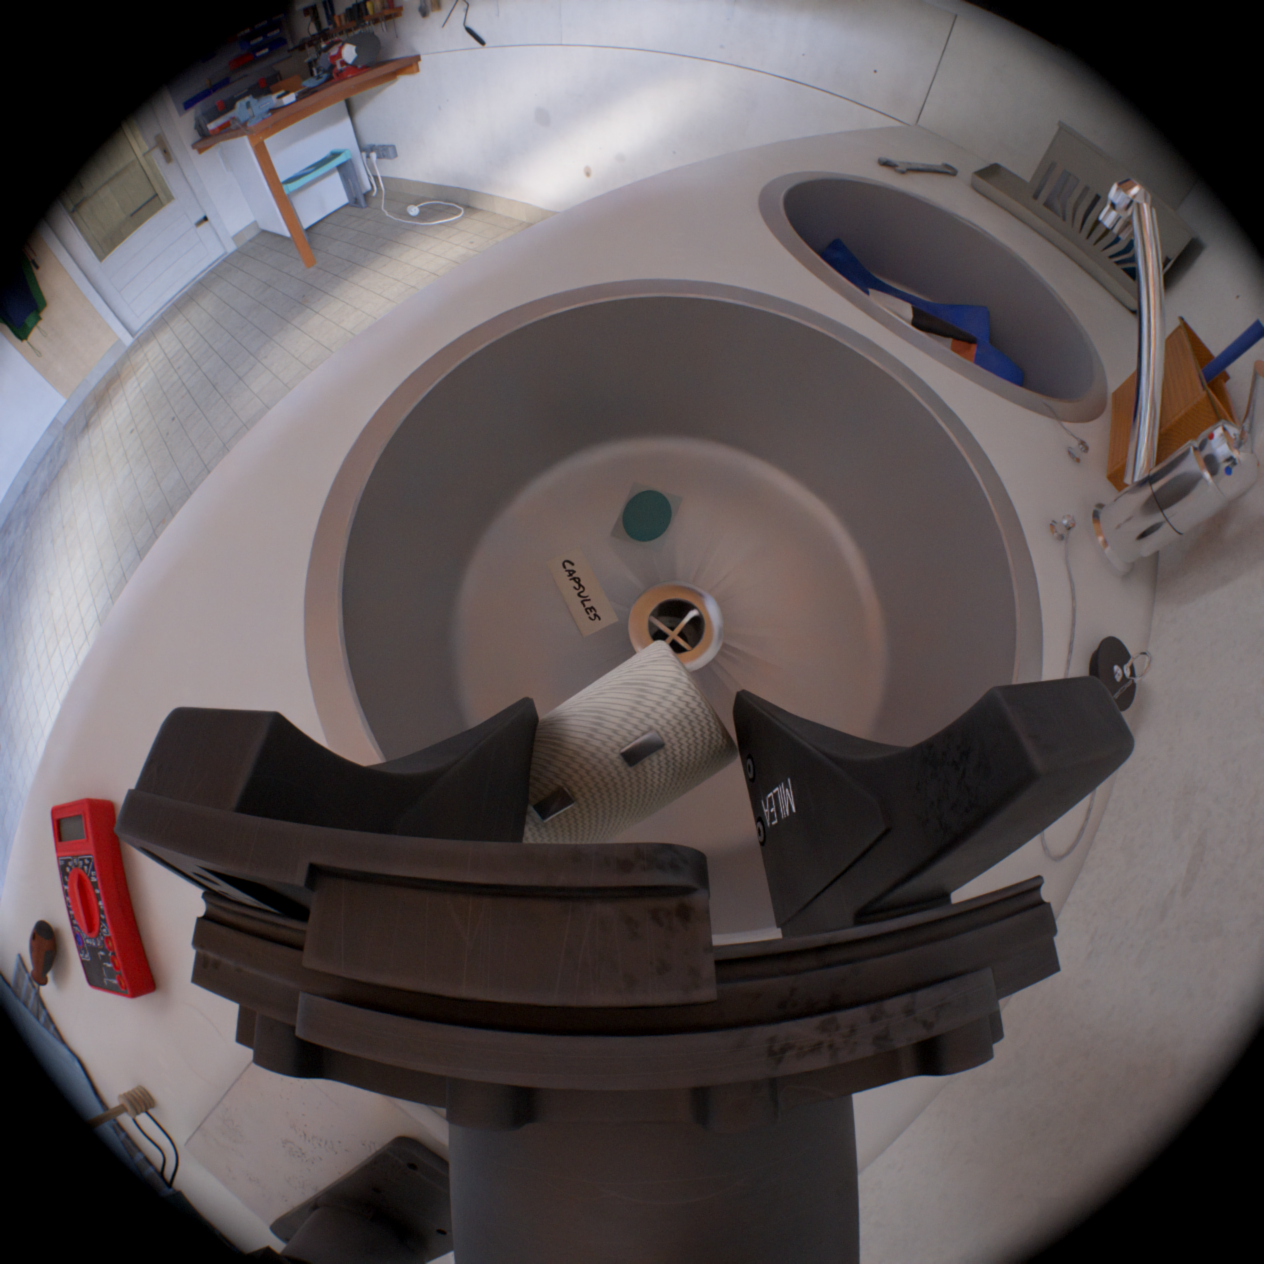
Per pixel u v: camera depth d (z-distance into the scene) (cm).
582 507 41.7
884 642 38.5
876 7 33.5
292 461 24.8
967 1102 14.1
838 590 40.6
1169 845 14.1
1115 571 25.1
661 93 85.5
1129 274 37.6
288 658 21.6
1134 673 21.8
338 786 5.1
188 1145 10.2
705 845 34.4
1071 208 35.7
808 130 77.2
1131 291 38.2
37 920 14.1
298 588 22.6
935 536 31.5
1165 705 19.7
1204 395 15.6
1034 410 28.9
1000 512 25.6
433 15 67.7
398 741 23.1
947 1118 14.2
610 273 29.8
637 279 29.6
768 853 12.1
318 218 173.3
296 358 141.3
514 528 40.8
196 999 15.7
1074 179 31.9
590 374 34.6
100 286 110.9
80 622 109.6
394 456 26.1
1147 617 24.6
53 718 98.5
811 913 9.2
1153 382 17.6
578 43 74.9
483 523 39.4
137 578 22.4
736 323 30.8
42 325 86.5
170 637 21.5
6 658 101.4
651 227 32.1
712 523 41.8
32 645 104.8
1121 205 12.6
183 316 157.4
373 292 151.6
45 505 124.0
